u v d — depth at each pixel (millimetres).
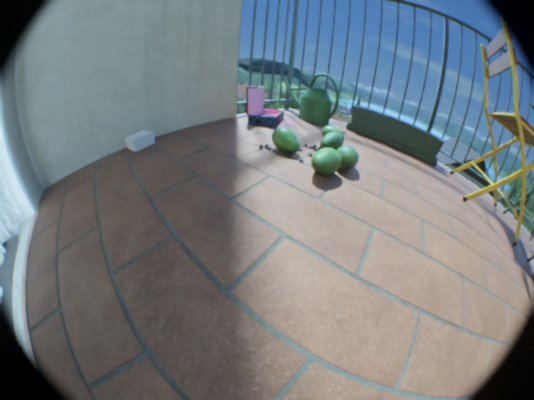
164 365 88
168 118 612
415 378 58
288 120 907
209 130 665
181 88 589
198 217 267
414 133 651
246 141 572
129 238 209
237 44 664
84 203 247
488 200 418
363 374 88
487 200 416
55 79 161
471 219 290
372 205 326
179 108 630
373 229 269
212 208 288
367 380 81
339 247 236
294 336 135
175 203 289
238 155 471
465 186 503
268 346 125
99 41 225
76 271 131
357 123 855
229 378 92
